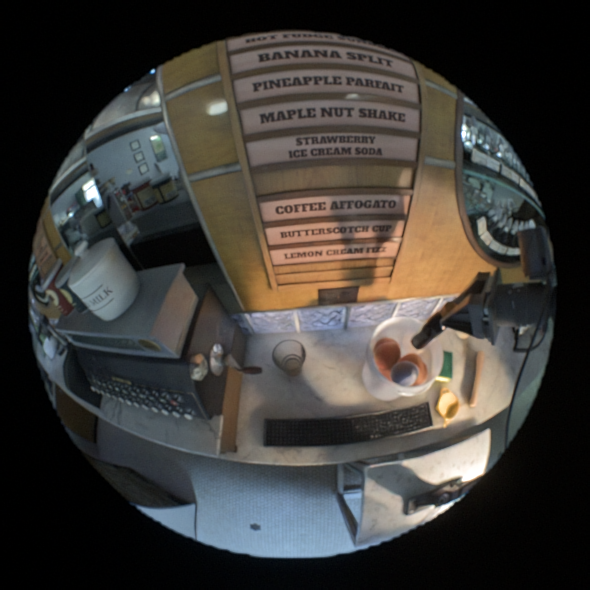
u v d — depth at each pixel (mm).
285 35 105
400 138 244
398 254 426
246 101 209
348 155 278
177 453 1164
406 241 397
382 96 192
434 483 295
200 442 393
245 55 143
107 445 1082
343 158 280
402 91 178
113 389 408
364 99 201
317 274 489
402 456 932
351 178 313
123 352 358
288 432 503
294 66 165
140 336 269
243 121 236
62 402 775
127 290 300
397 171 295
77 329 294
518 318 155
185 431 411
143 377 368
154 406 380
